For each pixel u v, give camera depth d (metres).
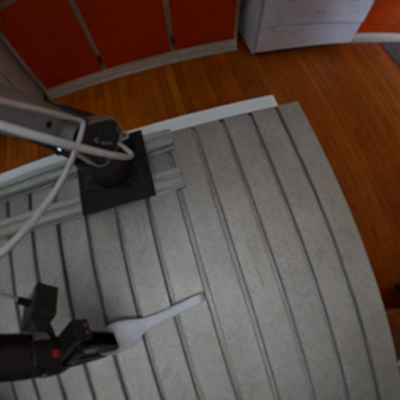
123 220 0.412
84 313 0.366
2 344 0.199
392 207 1.138
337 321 0.350
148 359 0.344
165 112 1.340
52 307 0.278
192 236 0.412
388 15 1.269
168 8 1.110
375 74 1.413
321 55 1.459
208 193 0.422
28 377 0.207
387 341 0.332
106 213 0.416
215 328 0.357
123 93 1.393
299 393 0.318
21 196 0.431
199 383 0.330
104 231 0.407
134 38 1.210
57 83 1.316
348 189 1.175
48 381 0.329
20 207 0.424
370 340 0.336
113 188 0.387
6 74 0.991
